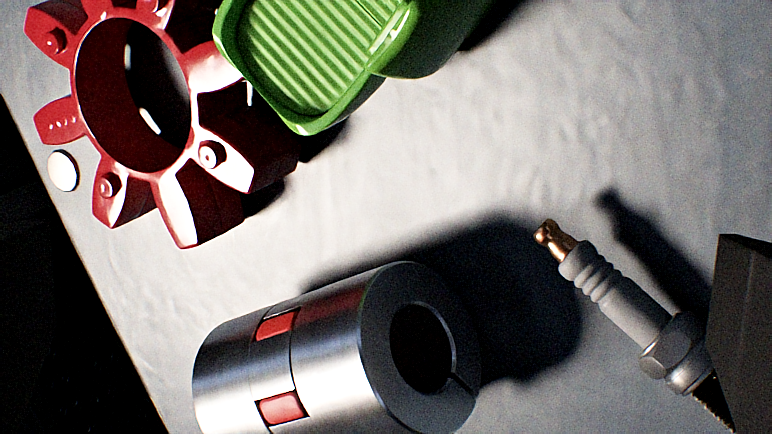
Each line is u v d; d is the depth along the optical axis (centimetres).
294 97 29.2
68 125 34.4
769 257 10.4
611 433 30.6
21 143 175.8
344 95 28.1
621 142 28.0
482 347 31.9
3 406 10.4
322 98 28.9
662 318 27.7
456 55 29.5
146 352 38.8
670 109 27.1
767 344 10.4
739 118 26.3
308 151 32.8
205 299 36.7
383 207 32.1
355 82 27.9
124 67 35.1
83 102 34.0
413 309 30.8
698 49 26.3
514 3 28.3
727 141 26.6
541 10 28.0
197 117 31.7
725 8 25.7
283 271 34.6
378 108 31.2
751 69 25.8
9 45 37.8
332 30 28.5
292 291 34.7
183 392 38.5
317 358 29.6
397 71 27.2
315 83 28.9
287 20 28.9
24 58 37.6
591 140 28.4
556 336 30.6
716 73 26.3
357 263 33.2
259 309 32.9
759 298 10.5
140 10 31.6
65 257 178.3
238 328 32.3
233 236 35.2
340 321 29.3
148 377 39.2
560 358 30.7
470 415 32.8
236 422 31.5
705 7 25.9
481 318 31.6
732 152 26.6
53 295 11.5
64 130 34.5
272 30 29.2
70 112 34.2
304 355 29.9
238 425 31.5
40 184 167.5
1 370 10.3
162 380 38.9
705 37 26.1
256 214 34.5
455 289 31.7
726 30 25.8
